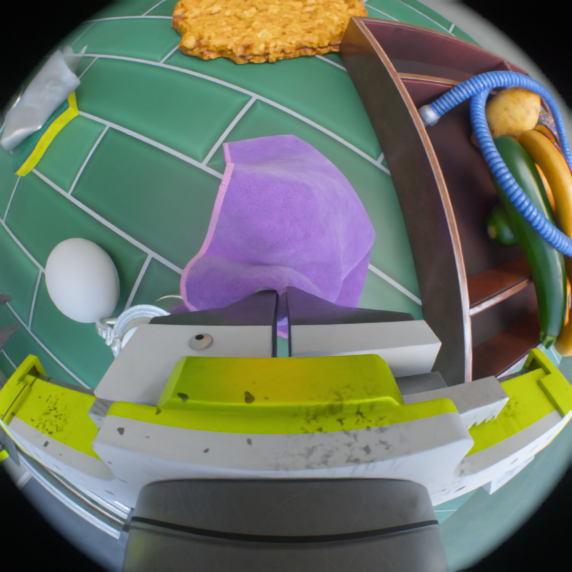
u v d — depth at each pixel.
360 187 0.209
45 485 0.180
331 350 0.058
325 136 0.202
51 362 0.204
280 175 0.128
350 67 0.184
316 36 0.163
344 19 0.166
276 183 0.124
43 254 0.191
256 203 0.122
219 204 0.121
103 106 0.179
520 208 0.129
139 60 0.175
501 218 0.178
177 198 0.199
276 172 0.131
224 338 0.062
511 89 0.117
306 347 0.059
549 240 0.120
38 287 0.194
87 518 0.190
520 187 0.132
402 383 0.060
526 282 0.165
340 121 0.201
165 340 0.060
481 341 0.231
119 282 0.186
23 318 0.195
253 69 0.189
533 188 0.124
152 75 0.180
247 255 0.142
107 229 0.197
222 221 0.129
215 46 0.164
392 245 0.216
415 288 0.222
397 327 0.065
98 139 0.184
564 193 0.098
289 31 0.165
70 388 0.058
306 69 0.192
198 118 0.192
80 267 0.146
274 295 0.106
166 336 0.062
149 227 0.200
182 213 0.201
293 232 0.129
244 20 0.157
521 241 0.157
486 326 0.229
